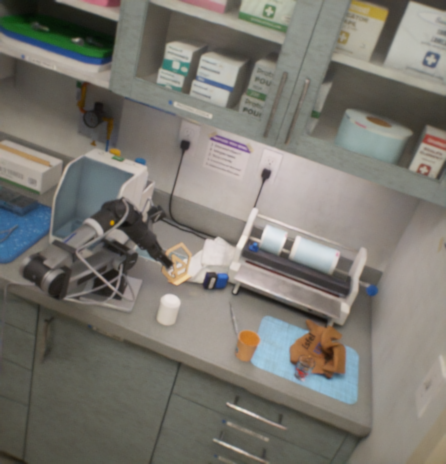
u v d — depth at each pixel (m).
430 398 0.978
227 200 1.805
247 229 1.647
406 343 1.244
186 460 1.545
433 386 0.981
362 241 1.730
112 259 1.323
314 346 1.433
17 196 1.690
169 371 1.404
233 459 1.485
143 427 1.535
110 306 1.387
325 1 1.143
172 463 1.570
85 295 1.392
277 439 1.401
